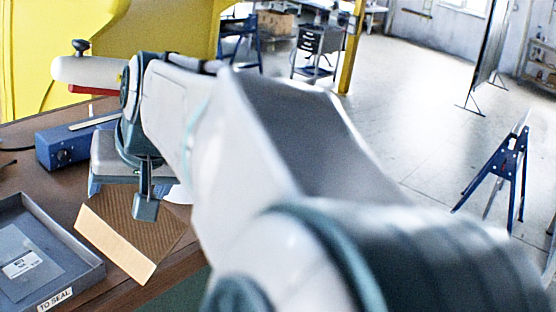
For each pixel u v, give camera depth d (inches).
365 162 7.08
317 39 173.51
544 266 93.93
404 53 272.32
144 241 21.65
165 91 12.09
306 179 5.88
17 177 31.55
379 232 4.23
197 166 7.81
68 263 24.68
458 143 153.60
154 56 16.01
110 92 35.64
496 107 203.70
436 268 4.07
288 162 6.11
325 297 3.68
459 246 4.57
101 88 34.78
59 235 26.40
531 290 4.54
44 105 60.63
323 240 4.25
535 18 256.06
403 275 3.80
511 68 276.46
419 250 4.19
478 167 138.16
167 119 11.63
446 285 3.94
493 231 5.26
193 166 7.99
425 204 112.76
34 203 27.38
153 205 17.37
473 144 155.22
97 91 34.59
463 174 131.85
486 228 5.30
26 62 58.55
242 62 199.33
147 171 18.33
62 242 26.16
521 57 264.73
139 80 15.60
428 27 304.60
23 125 39.09
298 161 6.24
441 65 261.84
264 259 4.45
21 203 28.54
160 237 22.35
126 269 22.16
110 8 47.38
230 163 7.26
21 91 61.33
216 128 7.66
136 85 15.42
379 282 3.61
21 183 30.98
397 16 316.23
